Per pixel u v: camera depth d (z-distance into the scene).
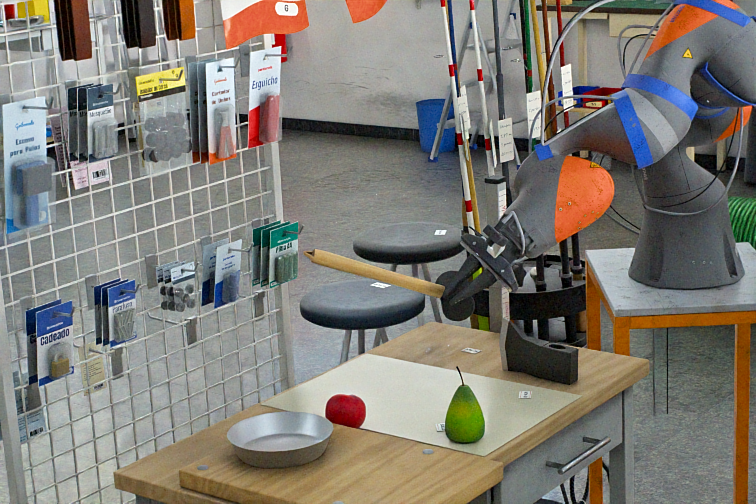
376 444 2.509
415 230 4.559
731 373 5.279
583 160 2.763
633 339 5.674
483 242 2.770
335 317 3.959
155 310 6.328
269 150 3.143
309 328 5.995
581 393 2.769
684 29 2.765
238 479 2.401
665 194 3.209
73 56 2.580
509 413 2.689
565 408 2.703
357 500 2.303
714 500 4.314
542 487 2.706
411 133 9.458
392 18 9.352
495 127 9.094
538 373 2.847
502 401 2.746
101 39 9.264
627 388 2.915
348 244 7.181
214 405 5.235
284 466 2.432
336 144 9.487
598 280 3.333
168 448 2.618
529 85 3.702
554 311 3.844
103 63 9.299
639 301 3.148
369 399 2.790
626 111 2.743
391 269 4.554
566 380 2.812
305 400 2.801
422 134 9.101
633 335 5.717
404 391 2.820
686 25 2.766
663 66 2.756
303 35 9.798
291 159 9.119
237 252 3.011
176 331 6.044
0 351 2.639
